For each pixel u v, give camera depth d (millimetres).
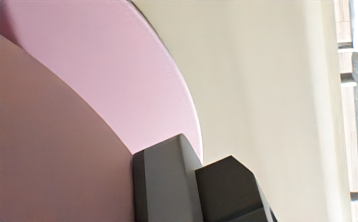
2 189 63
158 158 84
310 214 134
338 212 134
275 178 128
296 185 129
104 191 75
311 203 132
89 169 75
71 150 74
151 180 81
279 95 114
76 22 107
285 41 107
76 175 72
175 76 113
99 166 77
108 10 106
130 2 105
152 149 86
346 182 141
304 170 126
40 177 68
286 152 123
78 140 76
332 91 115
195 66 113
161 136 122
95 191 73
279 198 132
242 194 78
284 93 114
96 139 81
